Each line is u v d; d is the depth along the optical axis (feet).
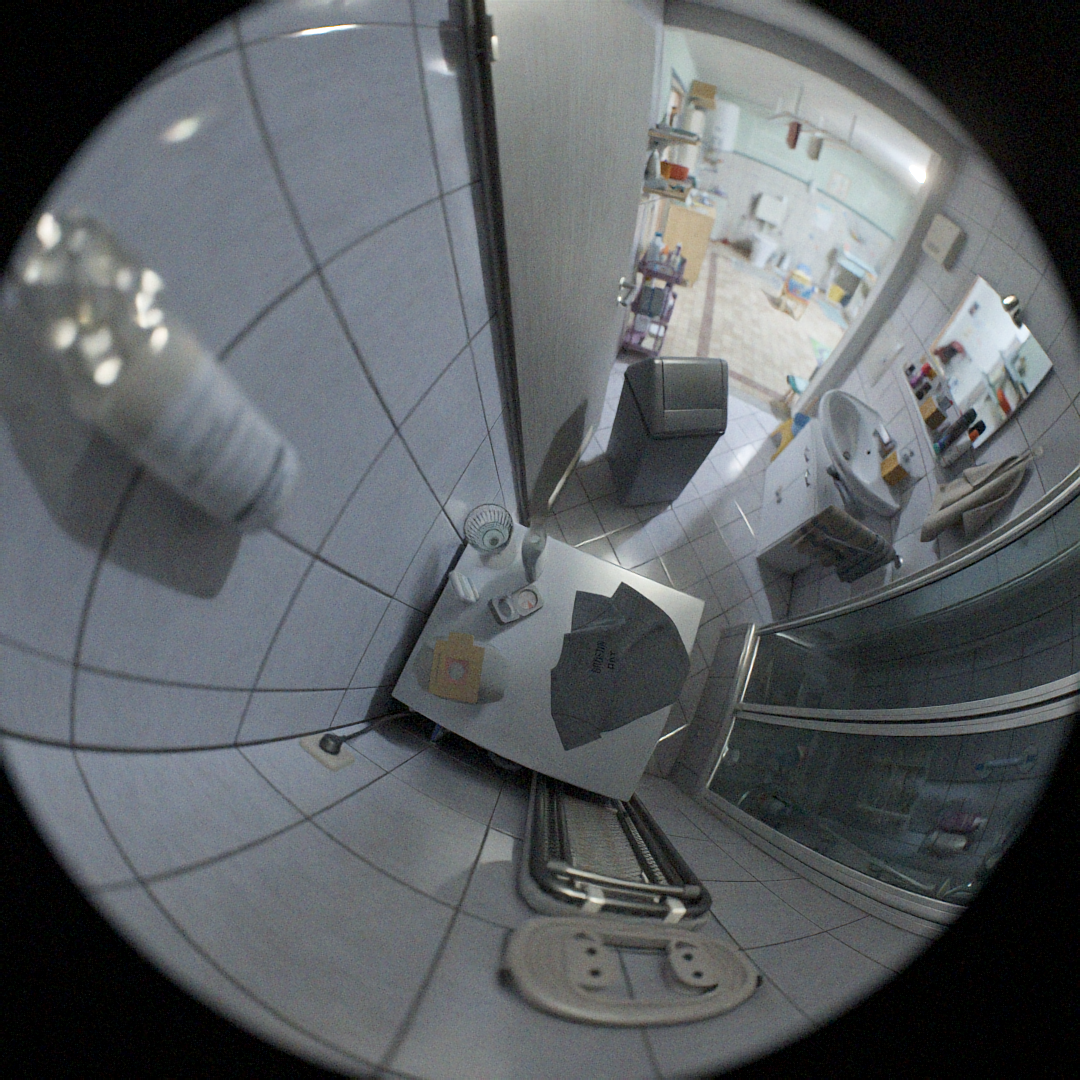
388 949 0.343
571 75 0.736
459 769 2.089
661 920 0.667
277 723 1.158
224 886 0.236
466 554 2.669
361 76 0.288
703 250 7.513
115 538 0.390
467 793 1.744
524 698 2.220
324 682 1.498
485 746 2.079
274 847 0.523
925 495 2.226
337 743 1.366
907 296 2.298
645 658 2.289
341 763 1.296
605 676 2.217
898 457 2.619
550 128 0.996
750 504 5.777
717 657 4.603
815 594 4.258
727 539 5.519
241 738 0.919
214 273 0.420
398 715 2.233
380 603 1.858
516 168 1.061
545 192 1.351
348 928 0.362
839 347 4.398
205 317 0.464
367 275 0.886
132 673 0.435
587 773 1.972
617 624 2.269
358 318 0.956
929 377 2.028
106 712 0.302
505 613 2.341
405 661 2.503
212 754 0.714
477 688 1.959
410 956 0.345
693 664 4.710
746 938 0.466
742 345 7.764
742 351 7.646
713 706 3.962
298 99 0.232
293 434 0.918
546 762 2.020
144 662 0.486
